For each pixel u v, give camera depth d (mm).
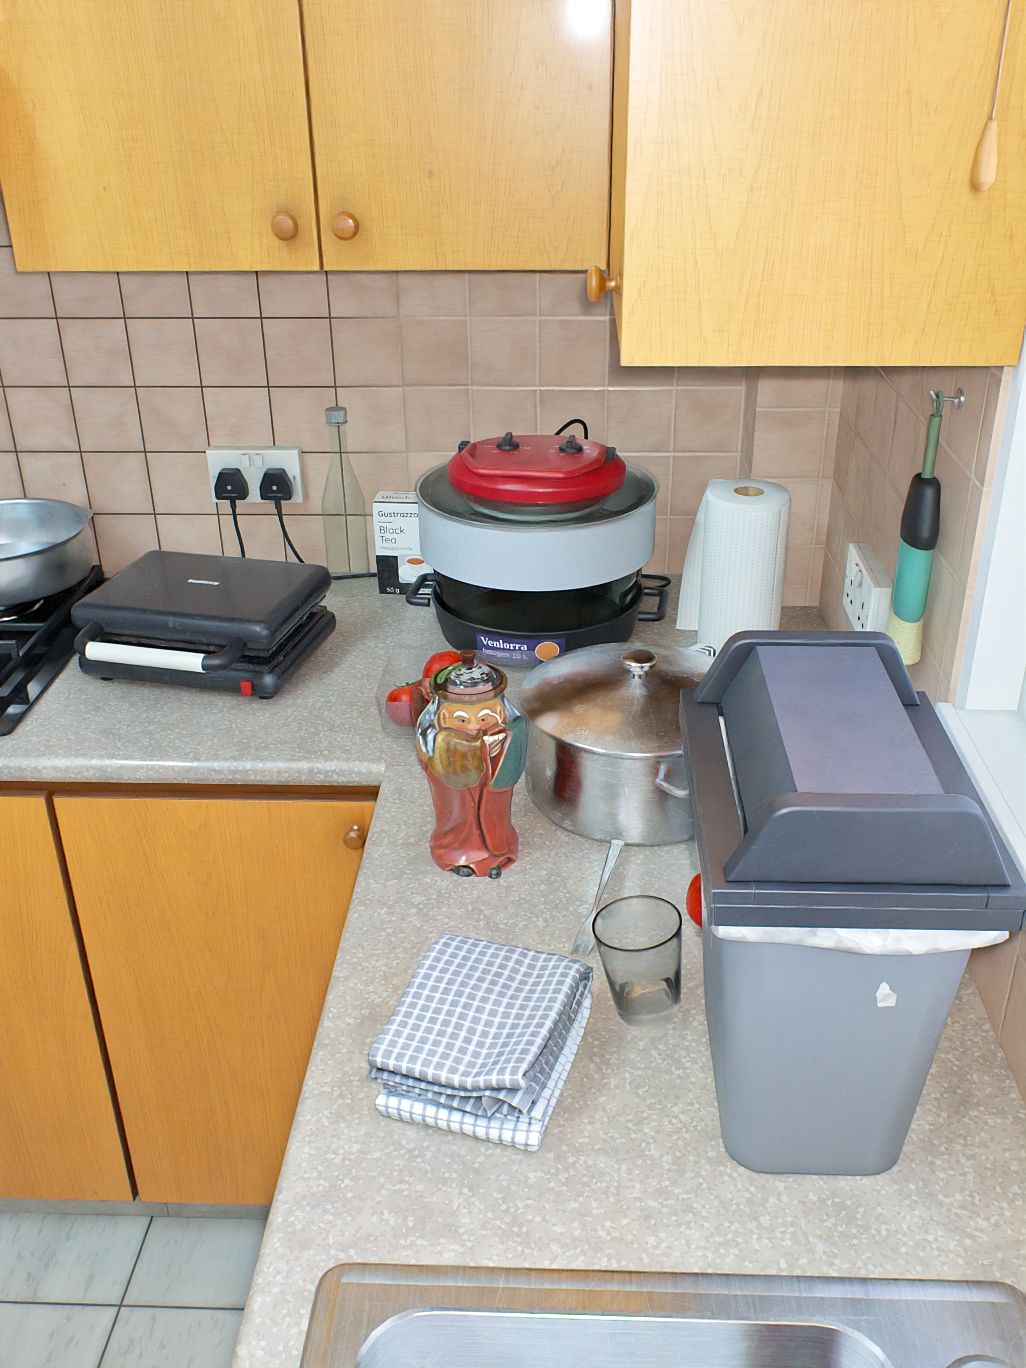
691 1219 946
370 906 1287
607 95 1423
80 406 1968
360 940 1239
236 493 1974
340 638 1854
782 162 1024
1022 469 1125
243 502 2032
